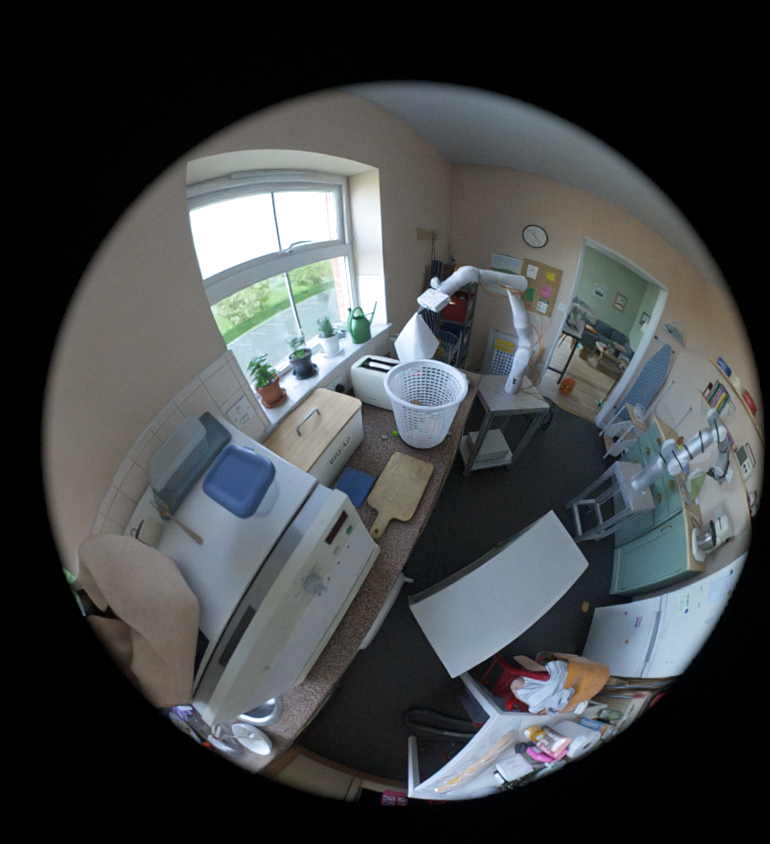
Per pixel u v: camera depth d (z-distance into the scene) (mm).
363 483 783
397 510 710
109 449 170
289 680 259
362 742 420
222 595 186
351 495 753
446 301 802
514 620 564
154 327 220
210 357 416
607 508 1493
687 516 481
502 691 502
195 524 247
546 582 638
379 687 800
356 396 1051
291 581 218
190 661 74
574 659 390
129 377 198
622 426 1734
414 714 639
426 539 1503
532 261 1340
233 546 236
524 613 575
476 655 495
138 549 109
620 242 622
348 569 412
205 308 334
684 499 553
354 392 1042
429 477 788
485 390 1304
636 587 715
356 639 458
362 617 505
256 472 246
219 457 257
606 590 1011
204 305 327
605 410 1996
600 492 1612
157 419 307
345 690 764
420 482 775
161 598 96
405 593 1259
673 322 682
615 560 1136
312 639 333
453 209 1244
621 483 924
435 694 753
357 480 790
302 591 248
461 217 1290
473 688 588
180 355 325
